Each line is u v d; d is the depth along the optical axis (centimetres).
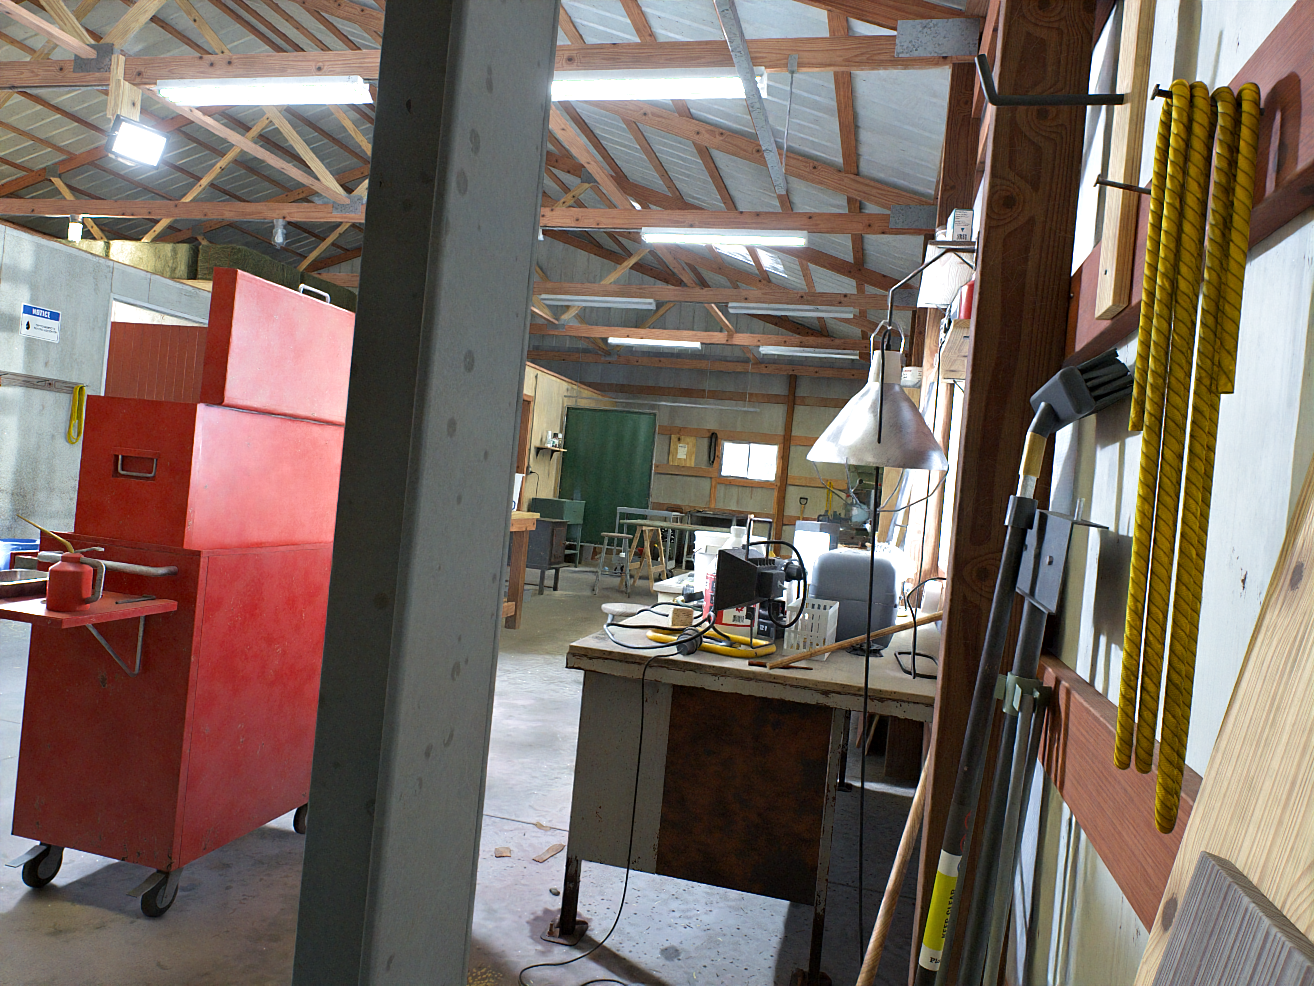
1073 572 139.8
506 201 16.2
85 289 656.0
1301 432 67.3
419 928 15.5
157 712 210.5
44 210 807.4
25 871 217.8
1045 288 143.7
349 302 981.8
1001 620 124.3
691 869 213.2
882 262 841.6
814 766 206.9
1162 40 117.1
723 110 630.5
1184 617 67.4
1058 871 131.0
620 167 911.0
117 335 814.2
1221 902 52.0
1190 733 84.0
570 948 216.9
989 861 129.4
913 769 379.4
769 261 1052.1
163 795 209.5
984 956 131.0
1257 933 47.3
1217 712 78.1
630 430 1178.6
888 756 382.0
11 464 612.9
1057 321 143.1
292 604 243.4
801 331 1368.5
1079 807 106.6
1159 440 69.3
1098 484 129.0
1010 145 145.5
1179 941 55.3
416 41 18.2
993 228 145.8
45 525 642.2
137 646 210.6
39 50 813.5
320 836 18.3
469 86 14.4
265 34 967.4
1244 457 77.5
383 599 18.1
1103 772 97.7
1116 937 100.6
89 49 491.0
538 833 285.1
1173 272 69.4
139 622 212.4
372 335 18.3
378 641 18.1
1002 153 145.8
